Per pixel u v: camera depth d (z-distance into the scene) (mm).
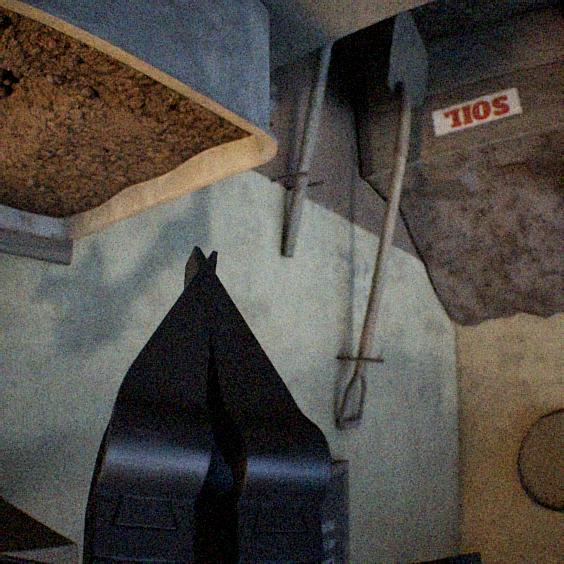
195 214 932
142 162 421
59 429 647
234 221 1024
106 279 750
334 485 1152
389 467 1476
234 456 94
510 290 1837
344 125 1522
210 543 99
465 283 1943
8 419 585
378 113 1538
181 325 114
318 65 1154
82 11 219
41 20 199
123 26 242
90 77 291
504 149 1321
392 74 1299
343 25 397
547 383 1883
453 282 1961
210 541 100
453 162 1421
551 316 1914
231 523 91
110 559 74
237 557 84
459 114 1349
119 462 79
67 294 690
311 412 1164
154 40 261
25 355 622
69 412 665
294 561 88
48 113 341
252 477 88
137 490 81
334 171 1419
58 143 373
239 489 90
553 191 1474
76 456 661
